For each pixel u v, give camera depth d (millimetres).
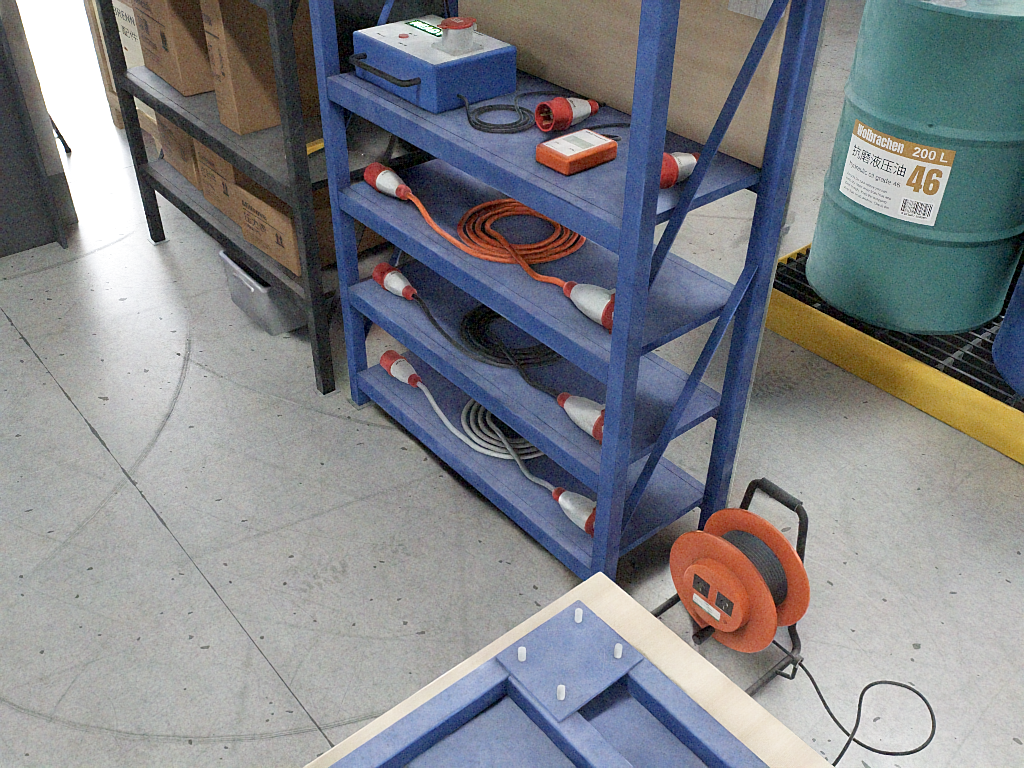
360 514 2356
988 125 2378
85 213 3626
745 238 3513
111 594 2147
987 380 2599
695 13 1748
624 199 1538
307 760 1826
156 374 2811
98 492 2410
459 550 2263
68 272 3275
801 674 1992
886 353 2707
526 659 1002
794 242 3492
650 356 2226
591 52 1989
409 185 2323
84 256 3364
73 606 2119
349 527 2320
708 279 1979
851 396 2755
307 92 2729
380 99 2034
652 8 1348
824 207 2836
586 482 1939
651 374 2170
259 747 1847
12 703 1920
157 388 2757
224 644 2040
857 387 2790
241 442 2569
